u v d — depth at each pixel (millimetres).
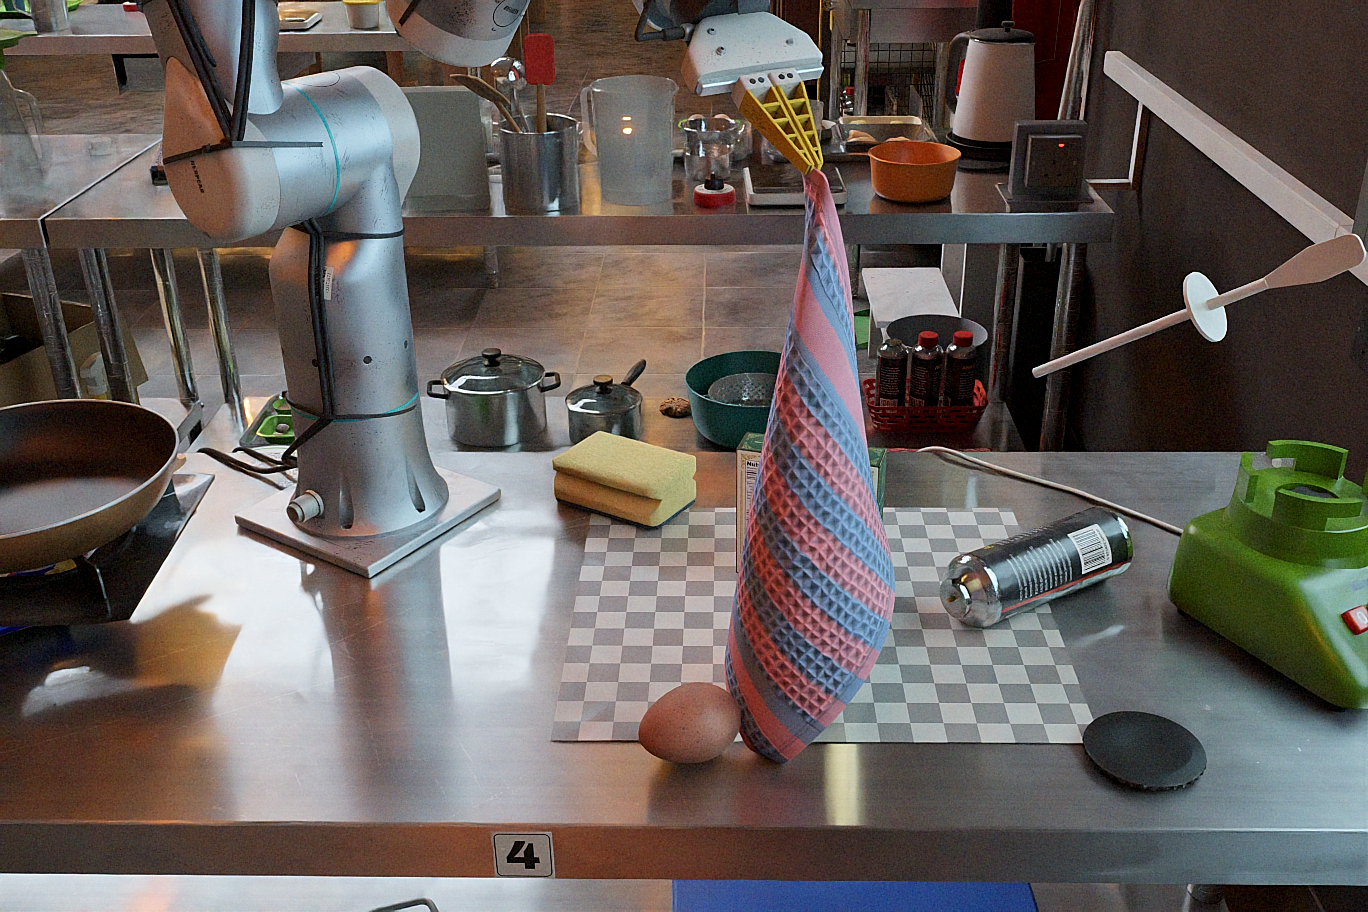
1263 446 2018
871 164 2344
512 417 2834
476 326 4026
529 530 1347
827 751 1039
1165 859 970
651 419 2969
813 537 930
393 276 1245
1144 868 974
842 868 982
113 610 1077
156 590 1257
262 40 1113
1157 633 1172
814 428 905
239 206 1107
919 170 2280
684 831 970
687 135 2605
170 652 1168
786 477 921
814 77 914
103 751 1051
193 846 989
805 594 946
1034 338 3038
